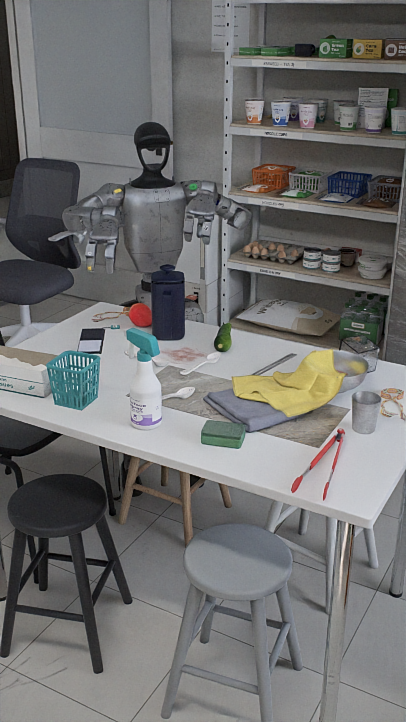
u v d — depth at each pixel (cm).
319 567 251.8
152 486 293.9
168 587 242.9
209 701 203.2
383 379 210.3
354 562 254.1
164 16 384.6
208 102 405.5
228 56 350.5
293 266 379.6
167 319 226.1
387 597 239.1
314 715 199.3
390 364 219.1
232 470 168.9
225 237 385.8
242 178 412.0
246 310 410.1
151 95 404.5
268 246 399.2
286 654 218.0
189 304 271.6
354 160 379.0
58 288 376.4
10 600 210.5
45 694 205.0
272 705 202.1
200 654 217.9
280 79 382.2
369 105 346.5
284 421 187.3
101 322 247.4
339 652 177.7
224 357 223.1
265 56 342.8
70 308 466.1
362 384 207.5
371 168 376.4
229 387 205.2
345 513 155.2
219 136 409.6
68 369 188.6
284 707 201.5
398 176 371.5
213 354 221.3
